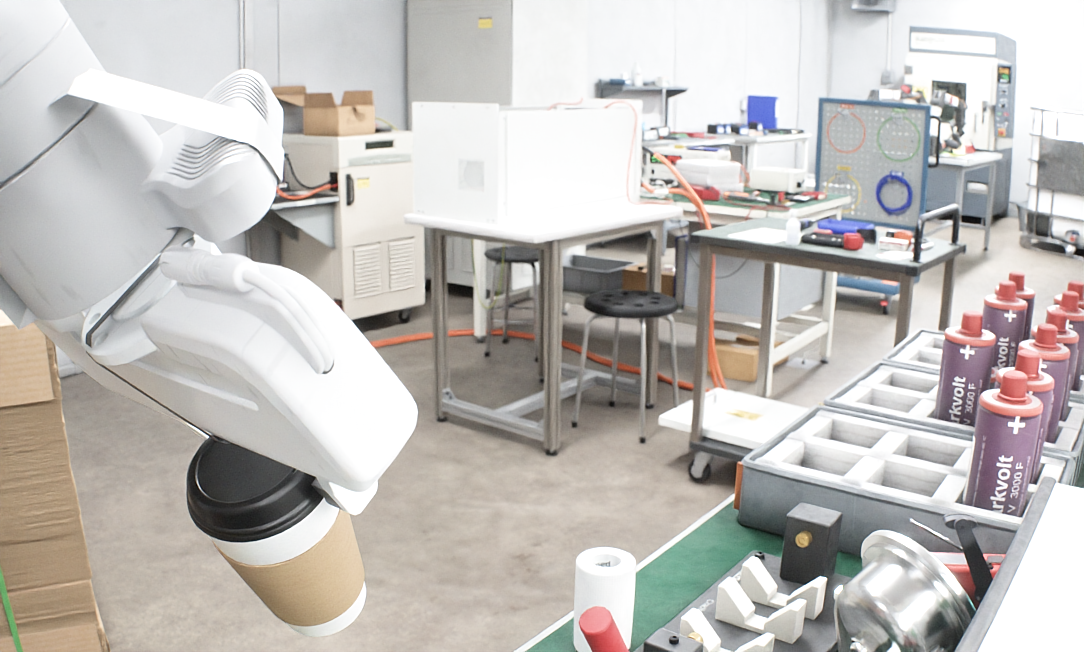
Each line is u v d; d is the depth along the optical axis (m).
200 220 0.281
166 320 0.301
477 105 2.939
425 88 5.163
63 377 3.890
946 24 9.201
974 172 8.335
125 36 3.849
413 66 5.185
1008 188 9.052
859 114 5.384
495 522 2.694
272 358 0.281
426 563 2.454
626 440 3.310
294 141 4.505
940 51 8.276
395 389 0.313
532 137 3.041
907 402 1.101
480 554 2.508
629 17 6.897
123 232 0.293
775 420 3.000
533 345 4.455
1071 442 0.938
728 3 8.080
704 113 8.023
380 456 0.311
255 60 4.435
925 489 0.888
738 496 0.934
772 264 3.106
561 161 3.180
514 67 4.805
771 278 3.118
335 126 4.298
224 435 0.357
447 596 2.295
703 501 2.829
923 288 5.761
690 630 0.679
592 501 2.833
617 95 6.936
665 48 7.362
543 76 5.004
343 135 4.316
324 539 0.393
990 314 1.162
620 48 6.869
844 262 2.473
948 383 1.006
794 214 2.577
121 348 0.319
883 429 0.991
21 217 0.275
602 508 2.786
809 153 10.024
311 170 4.449
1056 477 0.851
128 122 0.297
